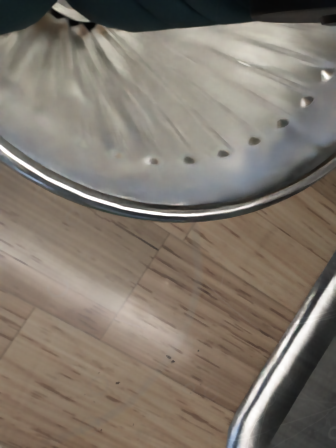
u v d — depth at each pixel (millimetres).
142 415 283
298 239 299
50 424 269
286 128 194
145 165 181
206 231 282
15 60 183
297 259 300
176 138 192
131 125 193
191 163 186
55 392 268
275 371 299
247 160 188
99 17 67
